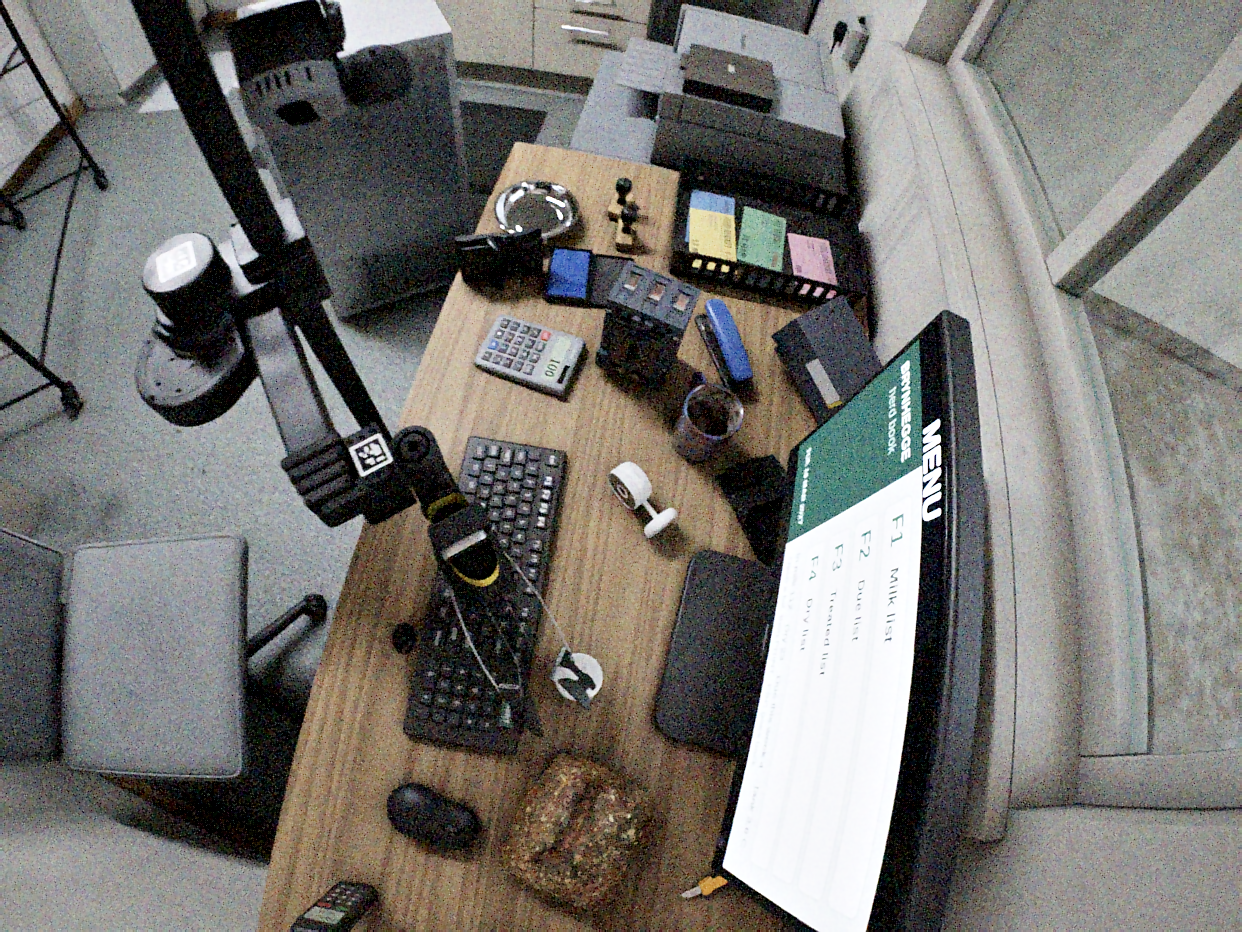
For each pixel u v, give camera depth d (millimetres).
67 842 665
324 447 468
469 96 2253
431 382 828
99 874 629
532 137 2148
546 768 632
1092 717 427
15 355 1573
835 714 407
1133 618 440
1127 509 492
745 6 1691
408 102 1168
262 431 1551
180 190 1935
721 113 969
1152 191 445
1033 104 1389
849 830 328
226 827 1061
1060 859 321
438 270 1713
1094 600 470
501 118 2189
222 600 923
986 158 790
